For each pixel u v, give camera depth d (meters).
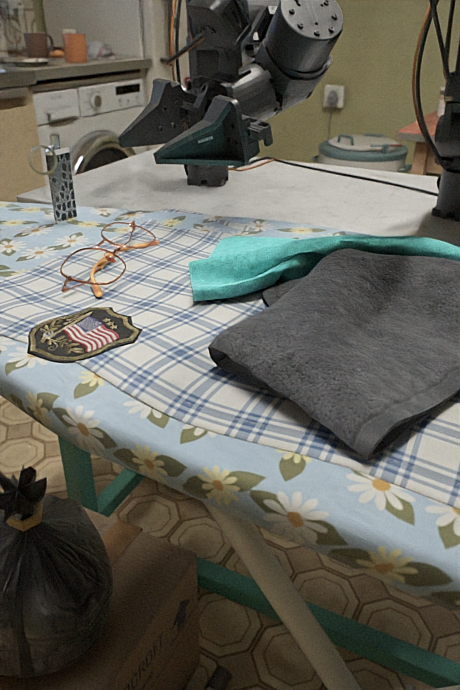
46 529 0.763
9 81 1.789
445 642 1.148
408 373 0.323
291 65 0.560
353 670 1.098
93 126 2.197
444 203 0.739
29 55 2.149
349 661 1.114
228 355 0.331
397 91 2.483
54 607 0.707
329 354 0.313
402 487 0.269
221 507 0.290
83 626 0.723
